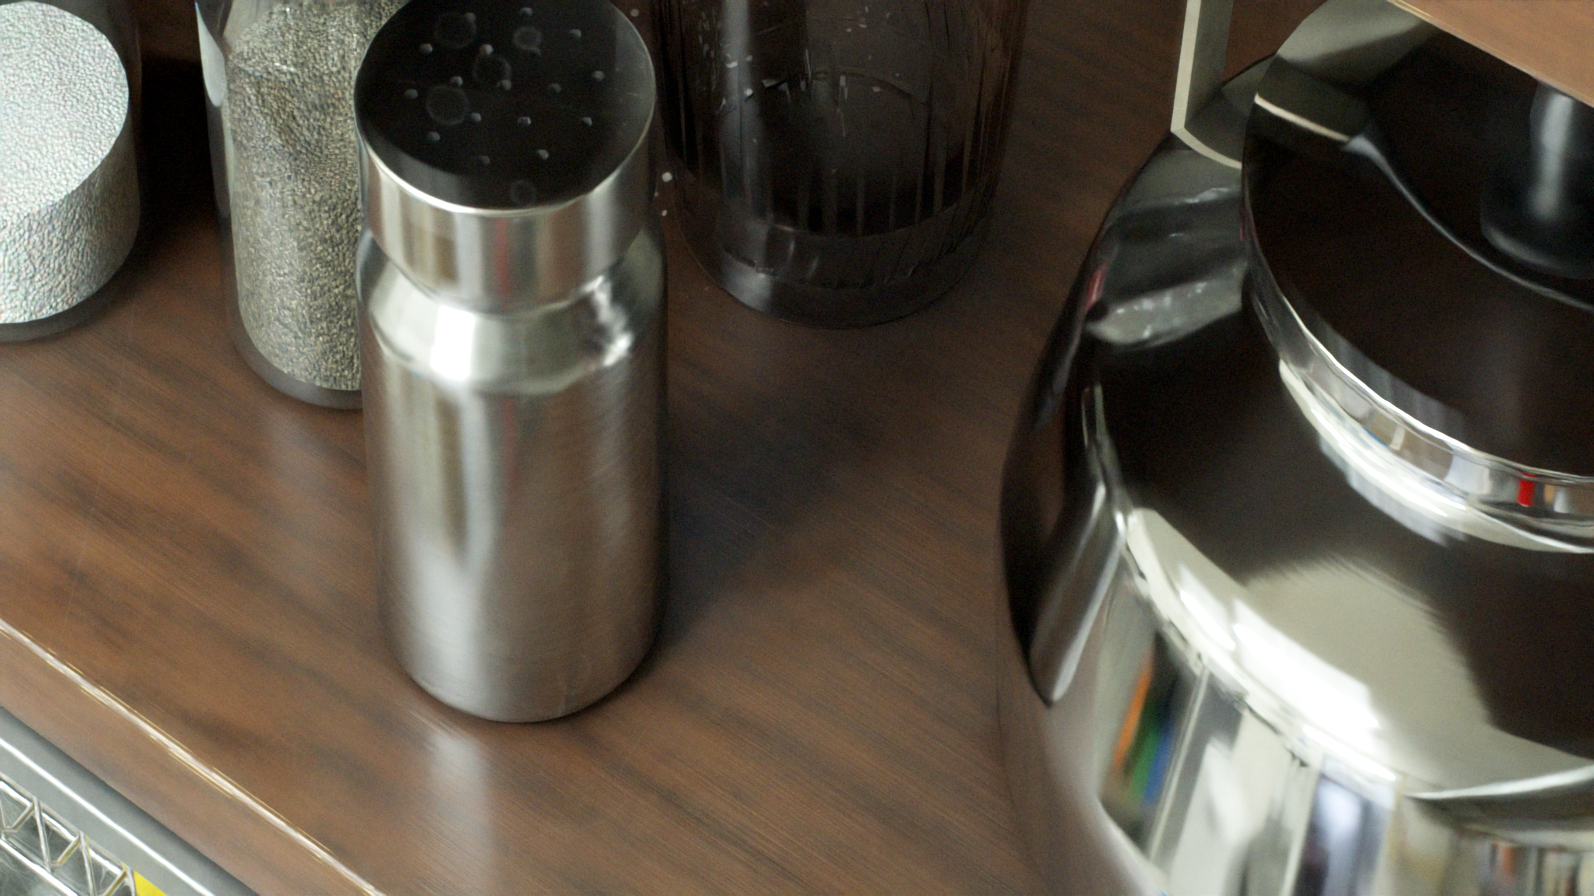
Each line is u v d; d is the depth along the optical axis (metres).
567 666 0.576
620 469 0.561
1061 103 0.679
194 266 0.647
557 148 0.534
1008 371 0.635
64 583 0.600
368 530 0.609
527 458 0.550
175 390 0.628
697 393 0.630
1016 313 0.644
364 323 0.553
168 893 0.593
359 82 0.542
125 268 0.646
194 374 0.630
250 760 0.578
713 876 0.565
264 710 0.584
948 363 0.636
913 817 0.574
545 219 0.528
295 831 0.569
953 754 0.582
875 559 0.607
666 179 0.664
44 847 1.015
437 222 0.529
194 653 0.591
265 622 0.596
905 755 0.581
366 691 0.587
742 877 0.565
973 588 0.604
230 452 0.619
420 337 0.544
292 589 0.600
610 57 0.547
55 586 0.599
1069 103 0.679
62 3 0.691
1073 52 0.689
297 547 0.606
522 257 0.531
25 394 0.627
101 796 0.597
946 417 0.628
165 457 0.618
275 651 0.592
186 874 0.588
